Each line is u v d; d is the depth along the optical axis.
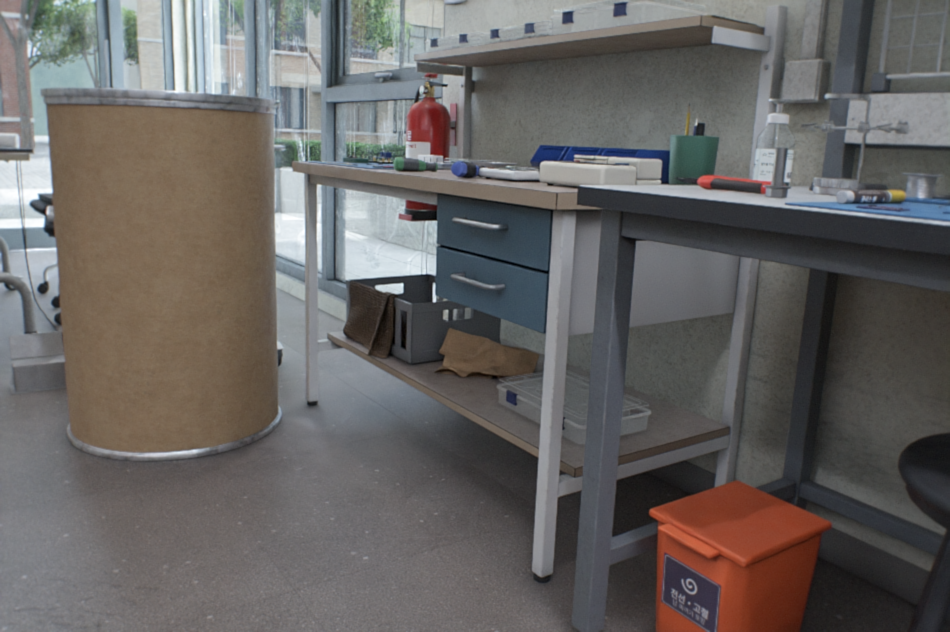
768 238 0.928
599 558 1.249
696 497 1.281
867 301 1.474
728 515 1.221
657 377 1.943
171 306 1.875
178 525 1.627
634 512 1.770
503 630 1.321
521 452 2.090
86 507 1.685
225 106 1.853
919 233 0.746
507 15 2.318
